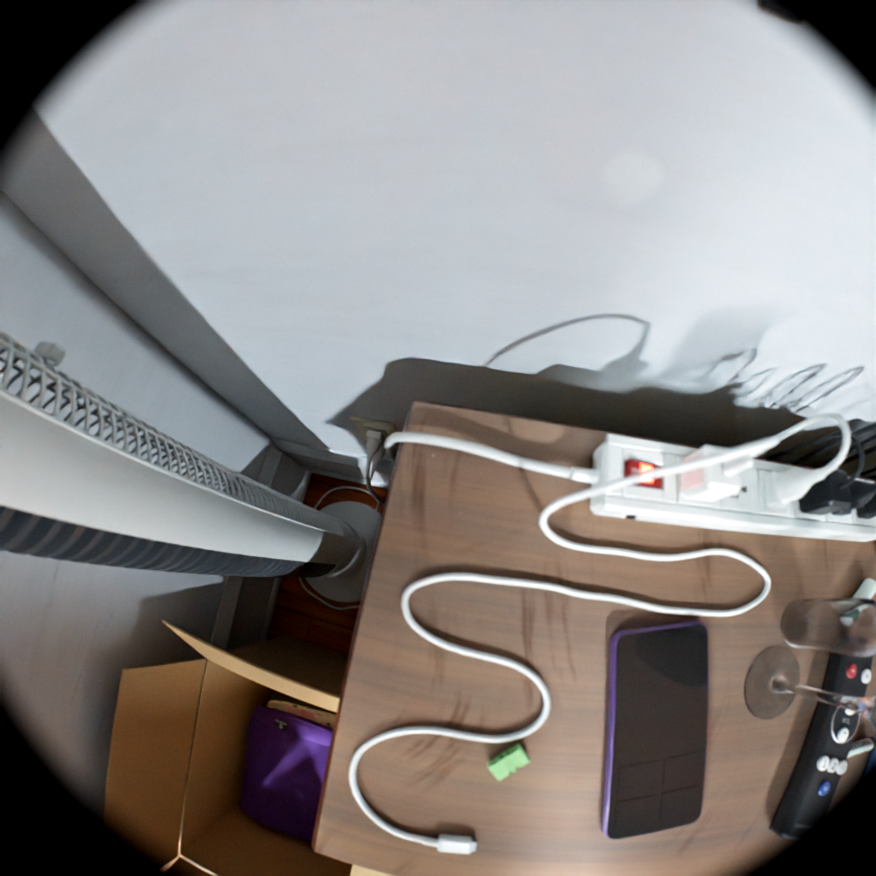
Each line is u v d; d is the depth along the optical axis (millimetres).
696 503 200
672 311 209
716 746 158
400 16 87
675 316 213
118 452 178
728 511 197
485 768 167
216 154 149
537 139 131
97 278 266
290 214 192
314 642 721
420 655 199
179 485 235
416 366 346
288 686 364
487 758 169
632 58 88
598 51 89
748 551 214
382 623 208
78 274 252
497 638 203
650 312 216
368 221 193
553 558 223
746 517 194
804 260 139
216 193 176
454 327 279
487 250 201
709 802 140
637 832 133
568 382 320
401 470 250
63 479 134
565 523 232
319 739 512
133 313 327
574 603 210
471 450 241
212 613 554
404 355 331
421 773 166
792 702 162
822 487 171
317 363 376
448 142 140
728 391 271
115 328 319
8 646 184
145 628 390
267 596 734
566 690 186
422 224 190
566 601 211
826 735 134
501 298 238
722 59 76
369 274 237
